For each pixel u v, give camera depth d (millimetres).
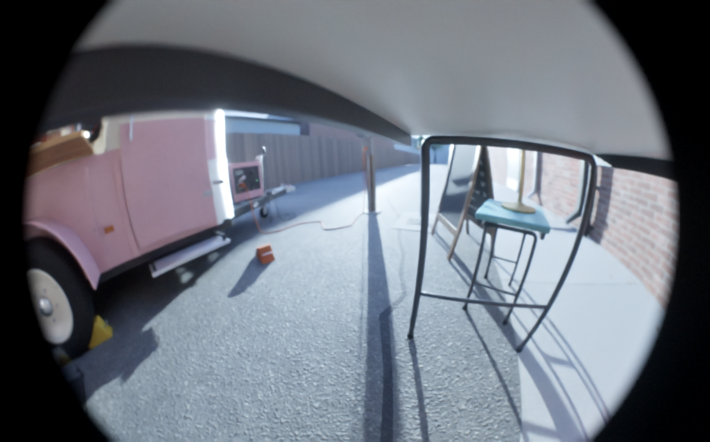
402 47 77
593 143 143
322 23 55
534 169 2479
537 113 132
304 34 62
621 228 537
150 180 732
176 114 789
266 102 92
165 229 852
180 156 890
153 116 652
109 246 513
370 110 221
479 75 94
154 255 802
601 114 56
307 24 55
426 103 182
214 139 1126
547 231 430
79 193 312
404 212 2337
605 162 170
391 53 84
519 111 146
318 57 87
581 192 1159
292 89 107
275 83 94
